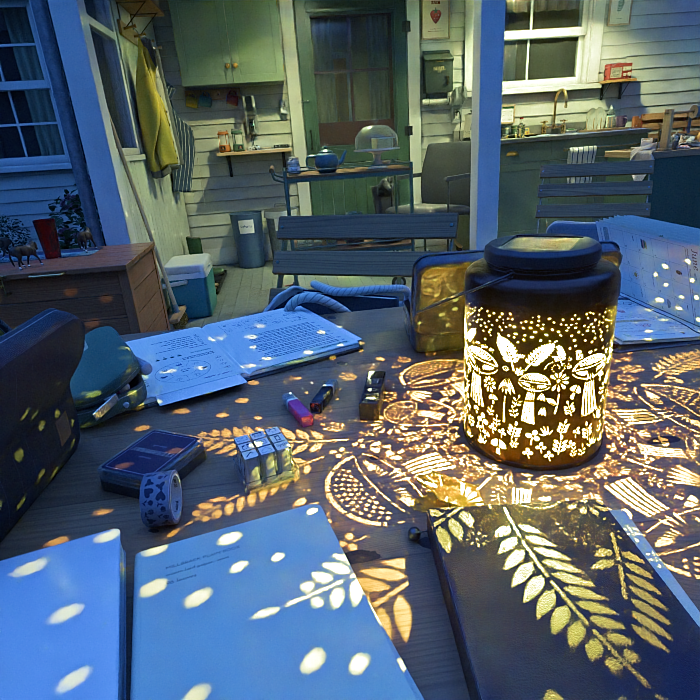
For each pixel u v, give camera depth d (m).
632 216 0.794
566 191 2.243
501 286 0.386
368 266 1.190
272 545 0.339
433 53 4.523
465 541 0.327
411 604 0.311
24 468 0.401
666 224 0.716
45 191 4.523
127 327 2.283
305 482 0.429
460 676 0.269
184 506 0.410
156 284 2.661
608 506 0.379
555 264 0.378
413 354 0.663
